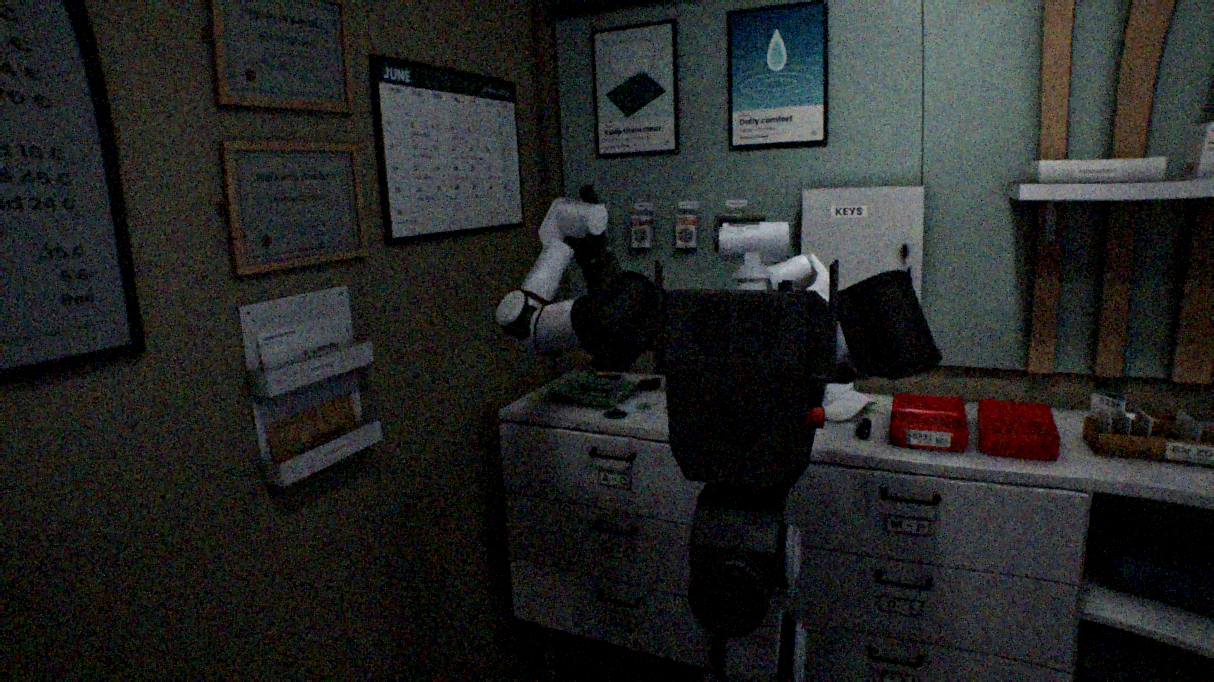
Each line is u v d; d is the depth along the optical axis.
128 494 1.056
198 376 1.171
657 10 1.928
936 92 1.665
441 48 1.732
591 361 2.122
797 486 1.531
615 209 2.095
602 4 1.965
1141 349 1.565
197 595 1.168
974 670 1.428
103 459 1.020
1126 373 1.588
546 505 1.843
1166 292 1.525
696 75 1.915
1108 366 1.582
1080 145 1.547
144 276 1.072
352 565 1.522
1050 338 1.630
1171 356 1.540
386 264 1.589
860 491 1.471
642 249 2.081
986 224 1.672
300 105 1.328
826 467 1.495
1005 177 1.633
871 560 1.488
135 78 1.040
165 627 1.117
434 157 1.708
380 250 1.570
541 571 1.893
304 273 1.379
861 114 1.751
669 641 1.754
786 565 1.067
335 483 1.473
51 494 0.965
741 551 0.967
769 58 1.815
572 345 1.259
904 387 1.849
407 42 1.618
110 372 1.026
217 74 1.157
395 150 1.583
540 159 2.192
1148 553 1.373
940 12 1.625
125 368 1.048
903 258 1.698
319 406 1.419
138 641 1.081
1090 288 1.592
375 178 1.546
